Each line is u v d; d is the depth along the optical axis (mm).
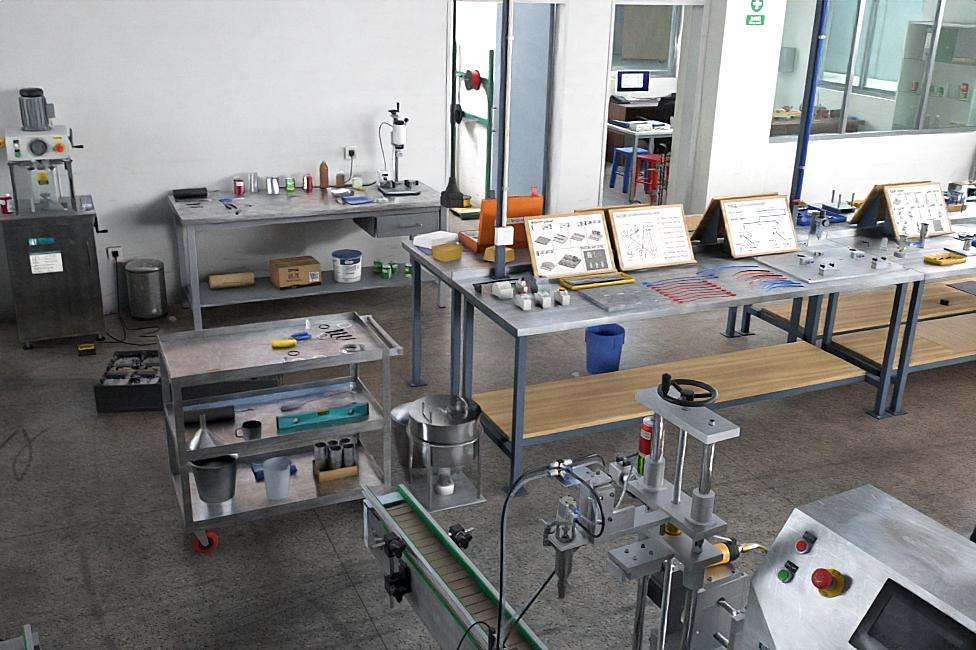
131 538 4057
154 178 6487
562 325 4216
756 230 5304
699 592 2465
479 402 4899
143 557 3931
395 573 2800
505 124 4520
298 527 4171
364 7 6695
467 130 9762
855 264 5162
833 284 4853
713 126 7999
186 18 6246
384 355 3964
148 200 6517
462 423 4214
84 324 6037
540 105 7768
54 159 5821
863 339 5908
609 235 5228
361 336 4175
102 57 6116
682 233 5115
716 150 8084
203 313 6669
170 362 3849
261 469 4291
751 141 8205
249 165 6722
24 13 5860
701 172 8221
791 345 5778
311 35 6608
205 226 6025
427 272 7569
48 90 6050
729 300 4571
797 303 5878
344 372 5770
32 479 4492
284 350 4000
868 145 9052
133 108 6290
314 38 6623
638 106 11908
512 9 4340
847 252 5384
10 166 5624
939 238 5781
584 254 4865
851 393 5680
